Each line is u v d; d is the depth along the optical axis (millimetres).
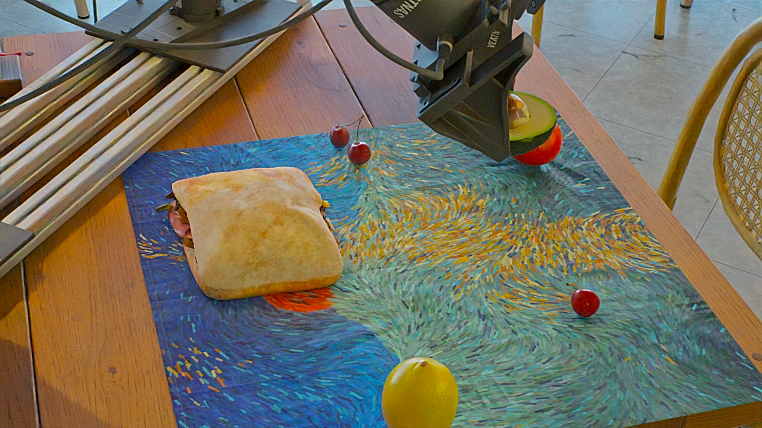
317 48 1533
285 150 1337
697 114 1633
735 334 1130
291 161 1321
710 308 1157
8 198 1225
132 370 1047
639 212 1281
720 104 2971
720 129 1618
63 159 1297
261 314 1114
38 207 1187
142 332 1087
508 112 886
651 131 2850
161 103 1356
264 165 1311
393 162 1330
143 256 1173
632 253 1220
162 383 1037
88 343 1072
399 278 1167
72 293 1125
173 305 1117
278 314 1115
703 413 1048
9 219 1160
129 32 823
